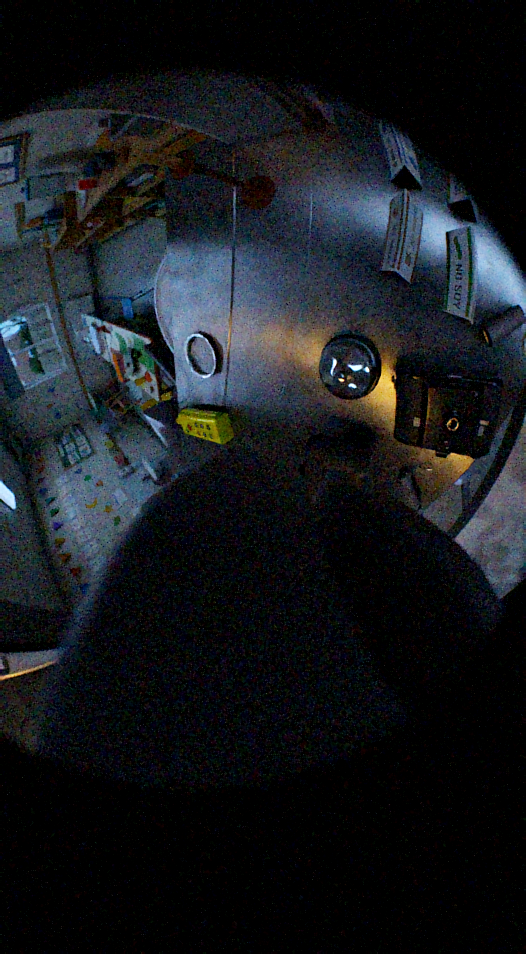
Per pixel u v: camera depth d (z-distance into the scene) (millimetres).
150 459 3057
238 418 457
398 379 153
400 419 164
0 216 655
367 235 112
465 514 150
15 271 1938
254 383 373
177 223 292
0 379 2624
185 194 234
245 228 217
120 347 1965
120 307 2682
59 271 2446
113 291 2620
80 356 3512
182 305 417
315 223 147
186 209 257
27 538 1978
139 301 2211
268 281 248
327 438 256
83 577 2029
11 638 207
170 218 294
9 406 3042
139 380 1807
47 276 2363
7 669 124
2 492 1862
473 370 77
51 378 3425
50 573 1951
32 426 3585
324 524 54
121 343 1902
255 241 221
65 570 2059
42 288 2429
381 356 179
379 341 173
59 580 1943
